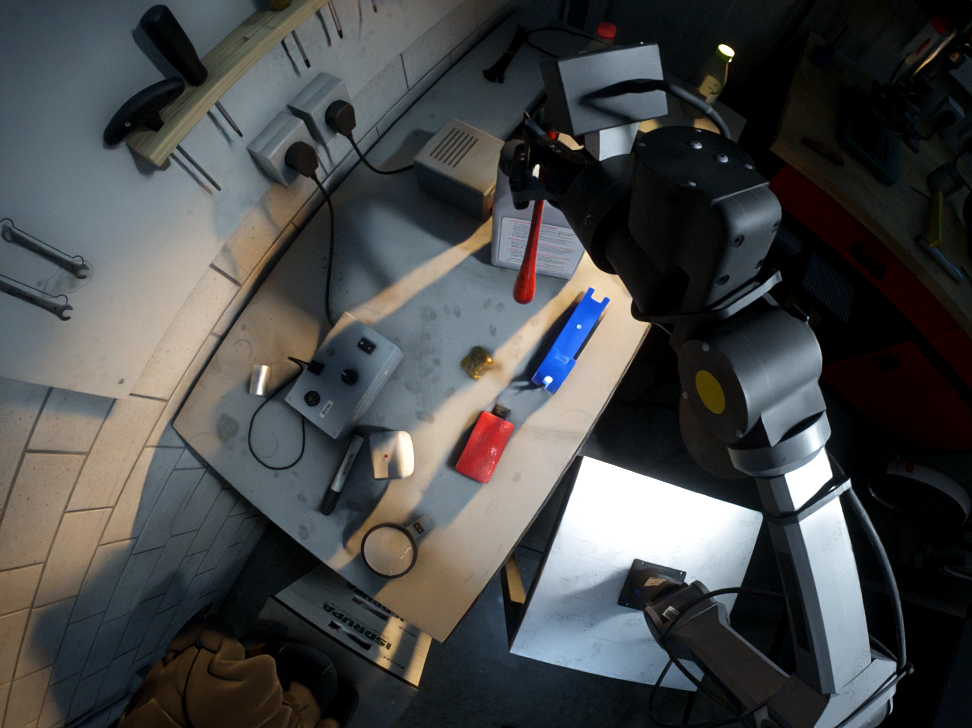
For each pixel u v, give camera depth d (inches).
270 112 18.75
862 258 31.04
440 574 23.53
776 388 6.45
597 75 7.78
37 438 15.51
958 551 50.37
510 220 20.70
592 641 22.04
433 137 24.79
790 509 6.62
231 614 53.91
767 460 6.68
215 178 18.34
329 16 17.35
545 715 50.36
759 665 11.30
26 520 16.05
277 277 27.19
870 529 6.19
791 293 54.76
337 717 24.67
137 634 33.50
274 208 25.01
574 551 23.14
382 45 22.22
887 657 6.15
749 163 6.26
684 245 7.12
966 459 53.87
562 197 10.90
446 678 51.96
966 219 25.06
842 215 30.55
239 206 21.09
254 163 20.12
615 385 25.45
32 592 17.58
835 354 48.96
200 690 17.55
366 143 29.20
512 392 25.40
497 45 30.80
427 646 40.45
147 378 22.24
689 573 22.59
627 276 9.28
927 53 19.39
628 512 23.45
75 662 23.97
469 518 24.12
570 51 30.56
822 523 6.48
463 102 29.53
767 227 5.96
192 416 25.58
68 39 7.91
